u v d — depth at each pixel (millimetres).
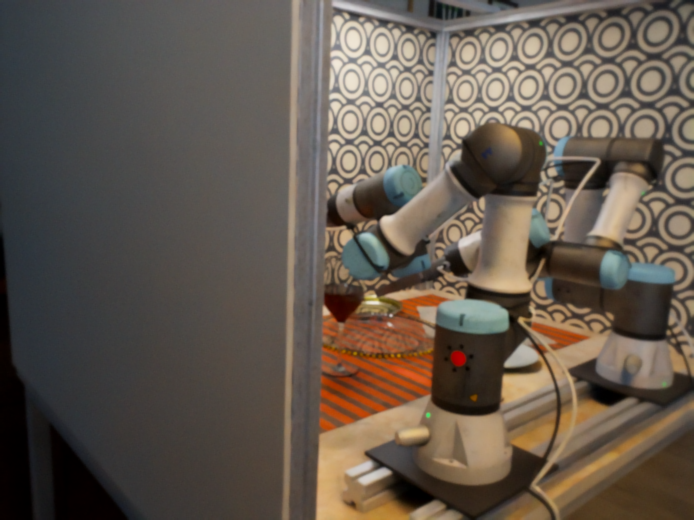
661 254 1405
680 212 1366
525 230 819
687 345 1383
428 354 1326
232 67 477
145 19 585
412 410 1043
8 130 1026
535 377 1219
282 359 465
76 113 762
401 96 1750
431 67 1811
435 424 756
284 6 418
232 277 510
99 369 796
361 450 900
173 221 585
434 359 764
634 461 992
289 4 414
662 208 1394
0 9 980
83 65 726
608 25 1445
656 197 1401
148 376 672
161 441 662
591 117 1498
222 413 548
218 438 559
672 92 1354
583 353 1378
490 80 1706
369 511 752
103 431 809
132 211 659
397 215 798
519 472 768
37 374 1047
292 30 415
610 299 1096
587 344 1444
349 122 1639
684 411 1088
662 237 1400
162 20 559
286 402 468
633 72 1413
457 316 724
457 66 1787
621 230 988
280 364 468
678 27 1333
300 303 460
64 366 918
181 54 538
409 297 1826
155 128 594
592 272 966
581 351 1391
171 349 618
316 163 449
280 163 441
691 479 2512
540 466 718
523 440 952
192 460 606
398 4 2695
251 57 455
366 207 933
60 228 863
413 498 783
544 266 1026
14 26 930
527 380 1202
